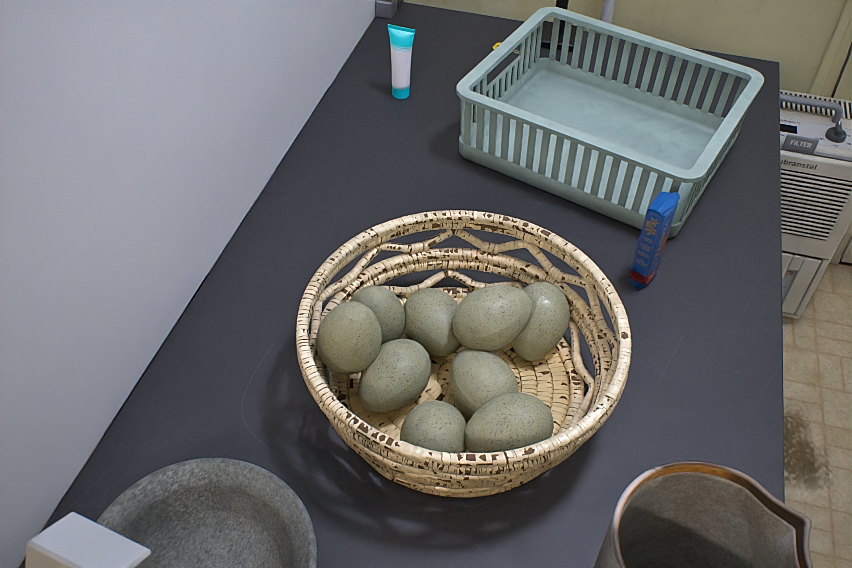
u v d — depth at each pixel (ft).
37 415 2.200
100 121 2.191
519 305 2.523
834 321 6.465
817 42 5.699
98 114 2.176
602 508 2.411
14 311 2.018
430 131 3.633
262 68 3.100
